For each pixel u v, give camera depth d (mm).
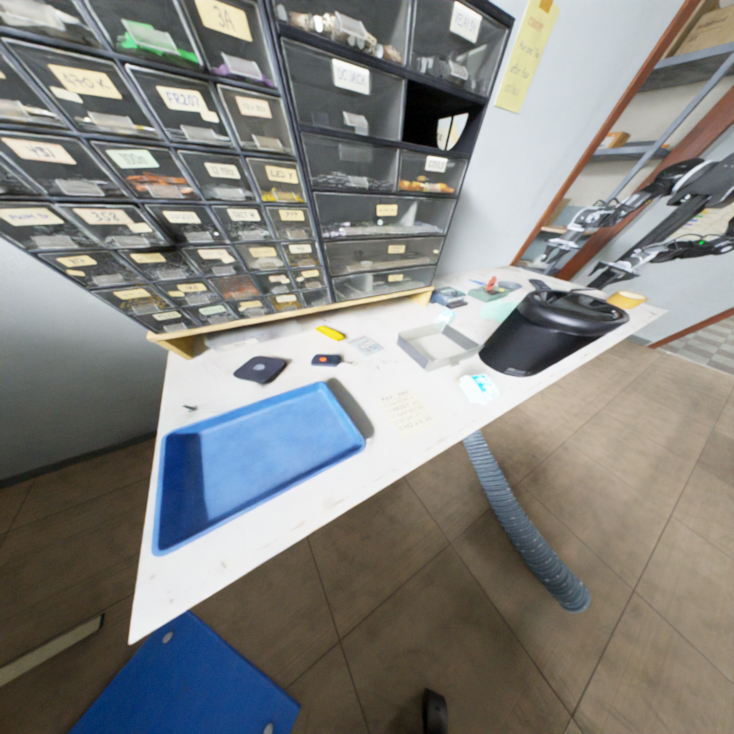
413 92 265
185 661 490
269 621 549
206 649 504
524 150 613
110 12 181
